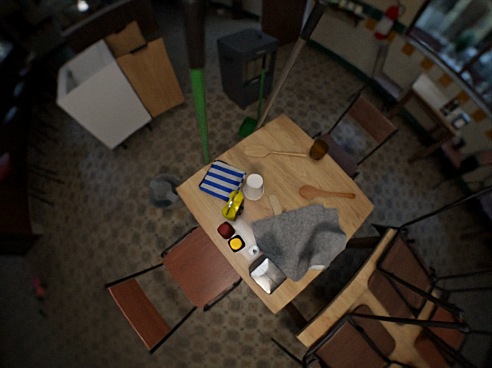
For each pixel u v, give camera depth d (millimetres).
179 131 1734
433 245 1311
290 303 908
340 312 575
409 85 1527
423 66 1227
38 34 2351
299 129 858
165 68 1230
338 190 752
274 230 686
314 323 565
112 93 1097
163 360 1015
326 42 2086
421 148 1730
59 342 934
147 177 1564
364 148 1688
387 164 1630
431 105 1030
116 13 1853
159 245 1361
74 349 936
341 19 1625
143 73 1150
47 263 1217
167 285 1253
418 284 568
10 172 1146
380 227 945
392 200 1492
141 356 1009
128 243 1355
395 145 1722
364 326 529
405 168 1619
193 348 1075
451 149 1209
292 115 1806
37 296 1043
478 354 767
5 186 1023
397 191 1525
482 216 1313
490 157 842
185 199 736
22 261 1182
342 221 705
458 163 1152
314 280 1273
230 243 475
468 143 1199
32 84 2069
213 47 2306
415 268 597
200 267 899
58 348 906
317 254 549
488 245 1235
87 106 1005
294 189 753
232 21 2705
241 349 1083
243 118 1783
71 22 1482
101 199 1485
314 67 2144
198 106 310
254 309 1203
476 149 1133
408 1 887
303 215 711
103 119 1204
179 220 1435
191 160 1620
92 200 1480
